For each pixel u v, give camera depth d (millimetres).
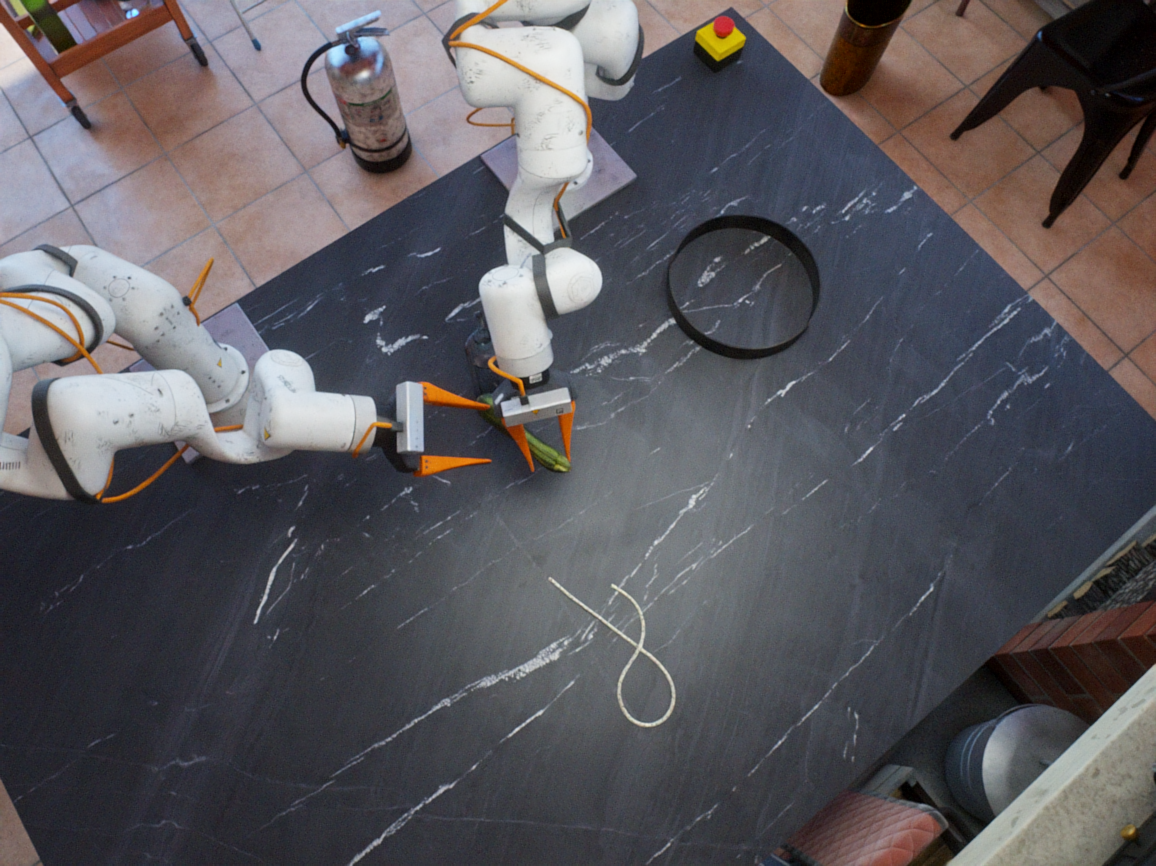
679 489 1312
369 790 1159
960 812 1837
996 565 1278
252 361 1361
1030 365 1393
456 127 2540
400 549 1274
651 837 1145
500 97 922
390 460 1096
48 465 845
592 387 1368
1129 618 1503
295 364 1051
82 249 1077
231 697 1198
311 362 1376
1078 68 2105
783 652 1231
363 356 1381
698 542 1284
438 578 1260
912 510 1306
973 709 1911
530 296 1014
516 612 1245
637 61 1169
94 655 1214
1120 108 2091
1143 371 2300
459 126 2542
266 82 2590
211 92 2575
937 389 1376
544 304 1021
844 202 1496
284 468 1314
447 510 1296
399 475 1313
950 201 2478
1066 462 1336
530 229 1087
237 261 2374
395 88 2241
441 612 1243
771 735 1191
